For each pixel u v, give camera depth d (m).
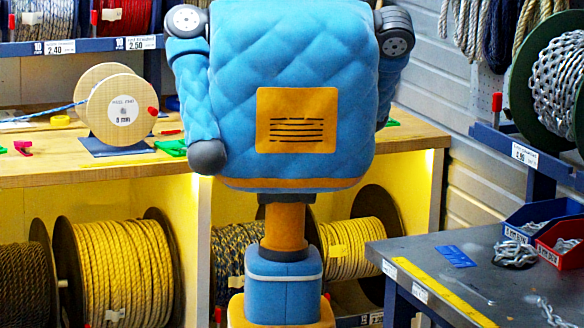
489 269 2.616
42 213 4.093
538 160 2.536
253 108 2.808
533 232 2.778
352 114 2.822
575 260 2.604
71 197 4.115
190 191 3.559
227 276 3.766
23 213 4.082
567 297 2.451
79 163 3.377
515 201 3.394
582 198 3.094
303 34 2.789
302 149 2.826
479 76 3.500
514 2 3.138
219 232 3.827
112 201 4.164
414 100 3.941
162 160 3.409
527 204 2.834
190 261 3.593
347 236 3.942
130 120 3.465
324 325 2.992
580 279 2.545
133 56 4.090
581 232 2.729
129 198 4.182
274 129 2.816
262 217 4.052
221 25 2.846
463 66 3.640
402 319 2.766
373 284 4.087
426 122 3.822
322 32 2.798
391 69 2.992
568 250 2.650
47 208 4.095
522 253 2.623
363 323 3.799
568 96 2.577
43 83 4.010
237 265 3.756
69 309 3.731
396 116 3.894
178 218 3.681
